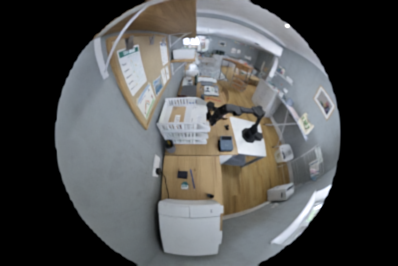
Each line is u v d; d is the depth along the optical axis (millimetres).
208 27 1531
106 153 155
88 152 85
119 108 211
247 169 1306
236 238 299
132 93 257
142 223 207
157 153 576
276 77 1393
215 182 572
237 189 1133
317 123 418
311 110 548
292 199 442
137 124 339
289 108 990
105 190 111
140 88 306
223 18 454
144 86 335
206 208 346
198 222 295
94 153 107
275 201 758
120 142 227
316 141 457
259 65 3911
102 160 134
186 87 1176
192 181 569
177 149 700
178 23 154
